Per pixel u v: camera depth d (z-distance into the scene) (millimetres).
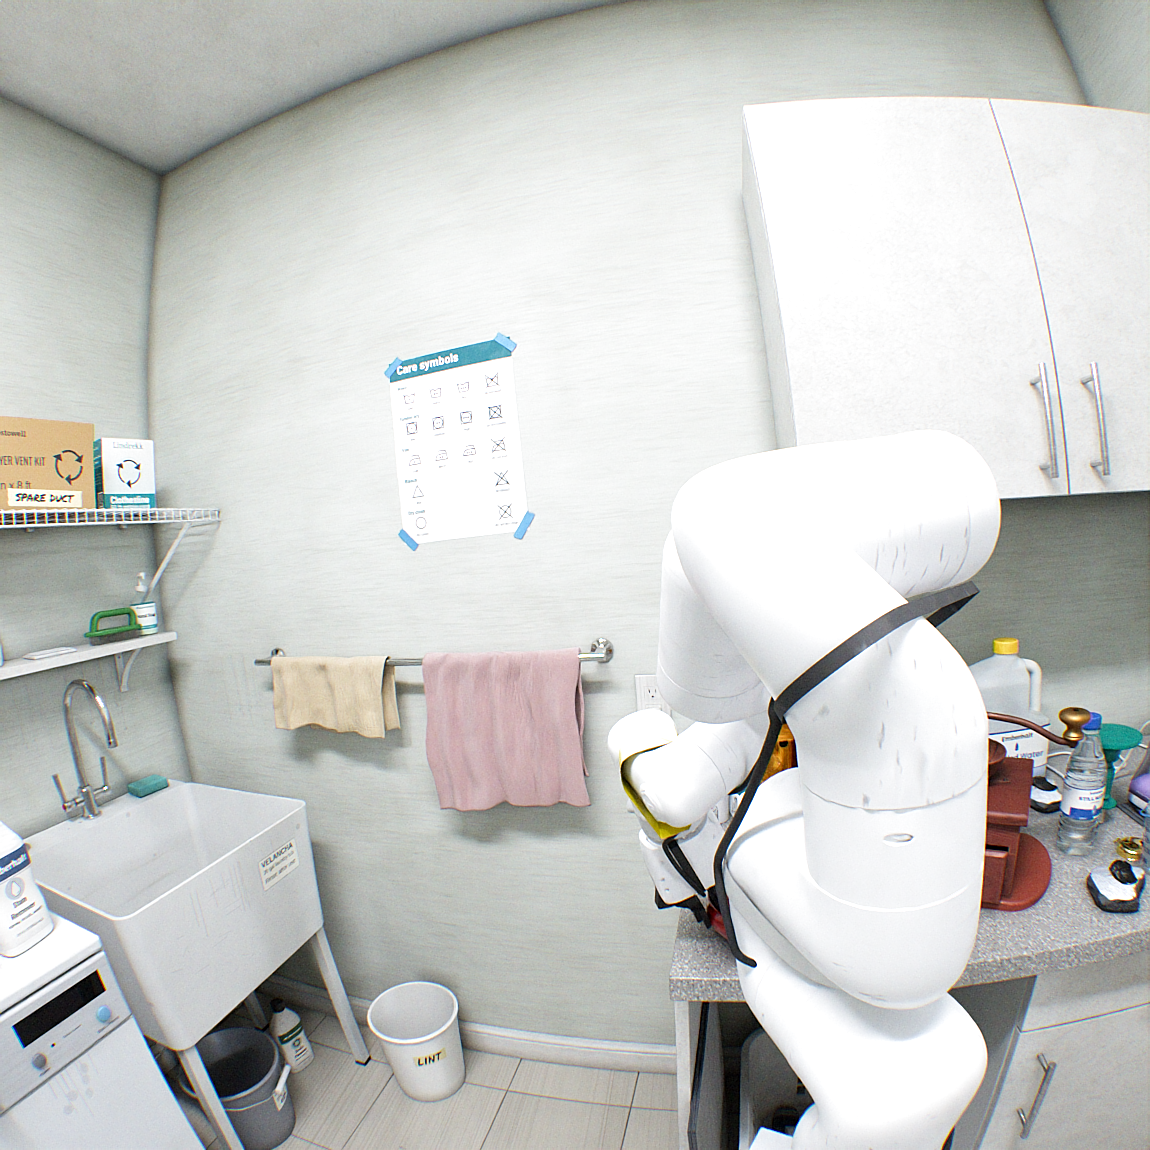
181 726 1572
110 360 1372
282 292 1376
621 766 601
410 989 1402
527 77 1189
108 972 564
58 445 1018
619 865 1288
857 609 202
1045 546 1033
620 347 1199
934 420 796
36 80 878
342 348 1344
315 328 1359
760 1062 1126
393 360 1315
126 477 1269
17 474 926
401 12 1071
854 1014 254
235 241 1405
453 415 1289
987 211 742
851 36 1012
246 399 1422
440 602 1332
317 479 1384
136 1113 519
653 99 1132
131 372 1449
